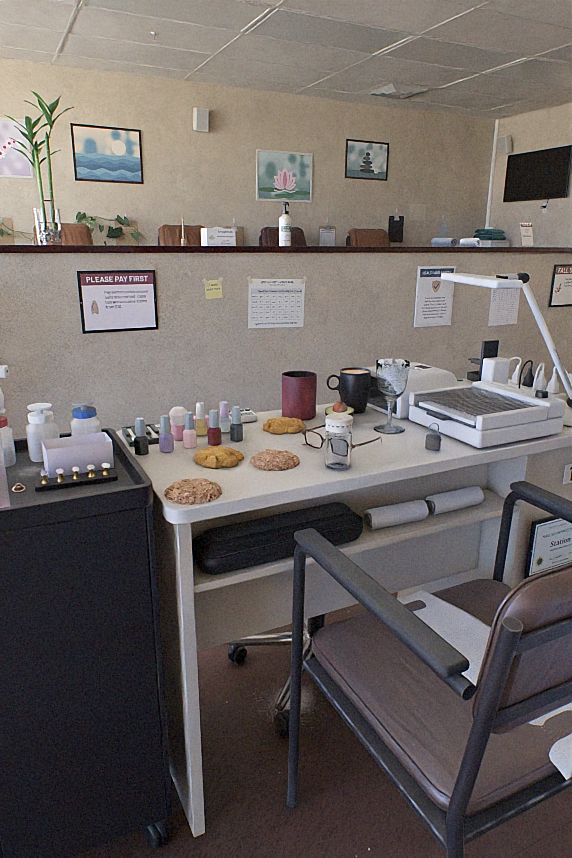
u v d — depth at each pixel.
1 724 0.991
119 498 0.975
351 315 2.887
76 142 5.652
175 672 1.201
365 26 4.412
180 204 6.235
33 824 1.069
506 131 7.606
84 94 5.585
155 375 2.533
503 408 1.339
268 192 6.613
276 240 6.059
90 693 1.050
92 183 5.813
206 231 2.492
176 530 1.044
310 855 1.208
